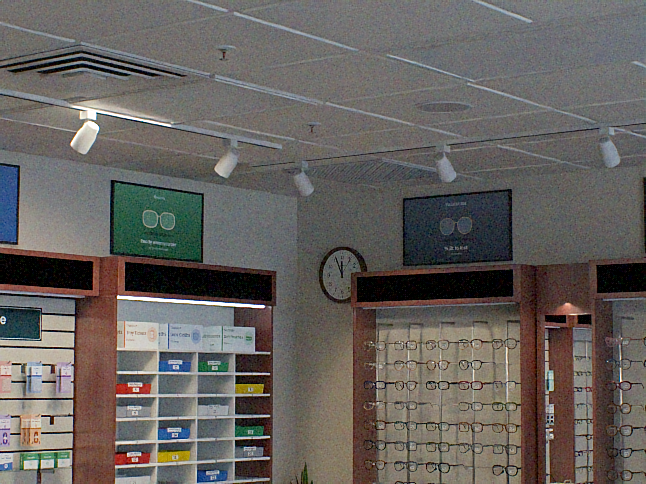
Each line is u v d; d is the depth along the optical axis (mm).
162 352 7193
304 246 8195
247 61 4764
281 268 8115
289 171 7169
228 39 4459
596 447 6805
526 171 7210
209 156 6798
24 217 6687
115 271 6722
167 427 7111
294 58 4718
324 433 8016
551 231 7271
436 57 4678
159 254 7346
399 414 7691
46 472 6589
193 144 6426
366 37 4429
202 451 7424
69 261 6627
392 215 7853
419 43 4503
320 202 8151
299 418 8126
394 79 5040
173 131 6095
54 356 6737
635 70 4877
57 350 6753
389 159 6863
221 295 7255
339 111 5636
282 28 4324
